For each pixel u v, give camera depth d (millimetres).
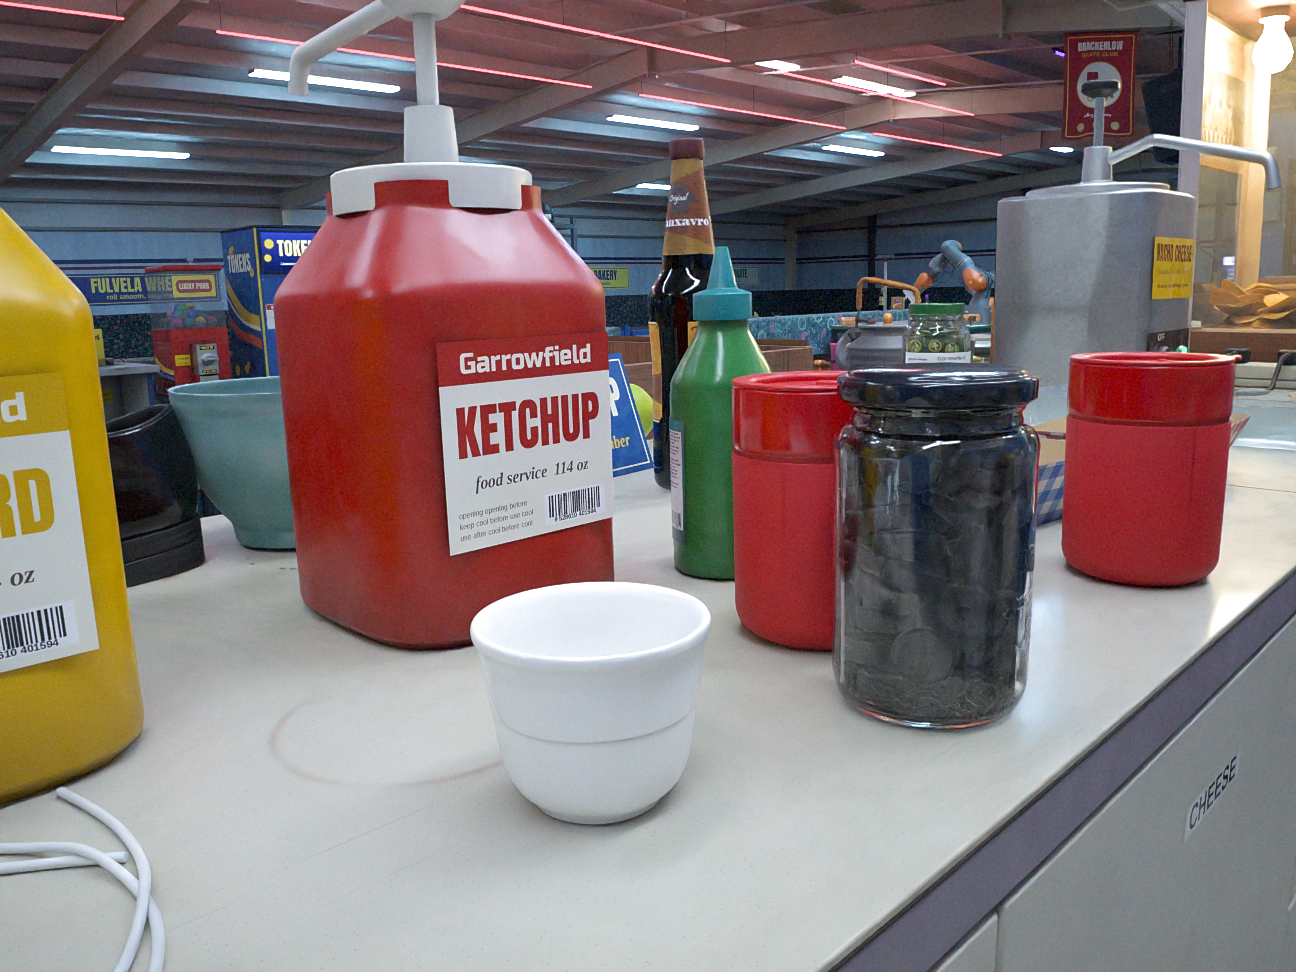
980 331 8257
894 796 318
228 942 252
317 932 256
